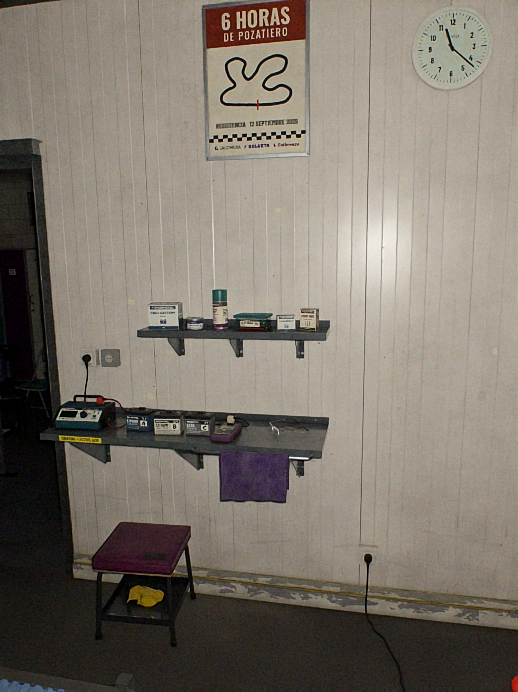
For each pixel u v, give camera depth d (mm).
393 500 2419
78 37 2338
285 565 2588
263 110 2227
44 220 2518
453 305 2218
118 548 2369
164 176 2370
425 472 2366
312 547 2542
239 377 2465
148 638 2364
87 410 2399
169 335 2294
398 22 2071
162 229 2415
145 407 2386
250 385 2463
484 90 2055
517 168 2079
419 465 2366
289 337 2189
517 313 2172
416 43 2040
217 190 2334
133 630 2416
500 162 2086
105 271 2506
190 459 2434
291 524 2543
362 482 2433
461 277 2191
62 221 2505
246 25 2180
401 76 2103
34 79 2412
